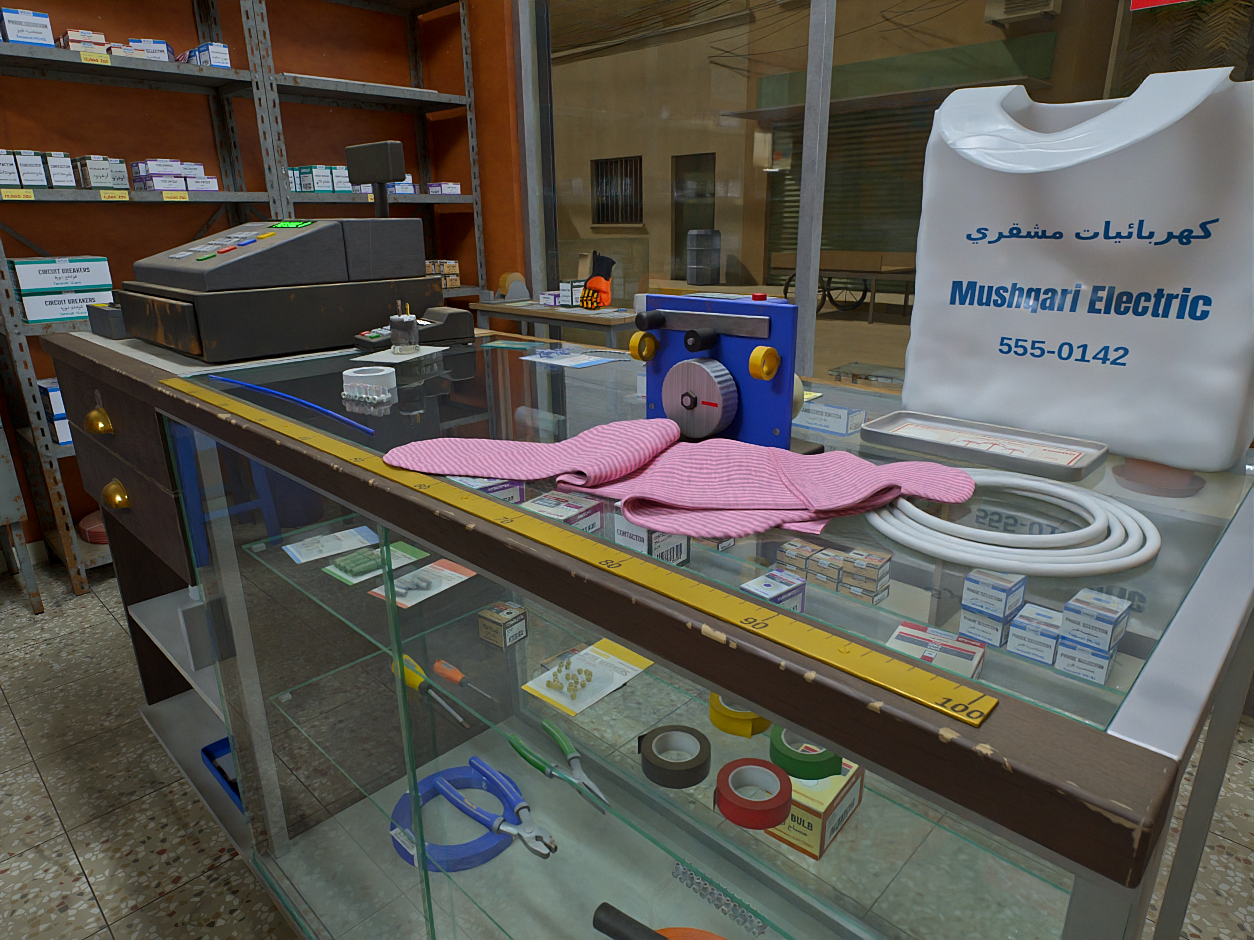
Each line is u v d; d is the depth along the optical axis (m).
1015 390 0.676
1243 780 1.583
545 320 2.760
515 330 3.295
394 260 1.251
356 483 0.615
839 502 0.492
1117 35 8.047
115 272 2.653
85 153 2.525
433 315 1.233
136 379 1.007
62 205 2.511
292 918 1.147
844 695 0.328
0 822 1.512
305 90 2.833
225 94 2.735
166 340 1.142
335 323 1.190
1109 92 8.200
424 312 1.296
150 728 1.616
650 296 0.666
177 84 2.655
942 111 0.567
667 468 0.545
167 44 2.451
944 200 0.675
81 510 2.728
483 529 0.502
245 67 2.806
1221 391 0.569
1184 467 0.598
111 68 2.389
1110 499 0.520
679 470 0.545
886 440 0.663
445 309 1.236
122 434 1.182
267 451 0.736
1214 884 1.339
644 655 0.433
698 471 0.546
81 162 2.290
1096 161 0.594
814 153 2.204
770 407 0.605
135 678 1.986
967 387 0.707
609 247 4.270
